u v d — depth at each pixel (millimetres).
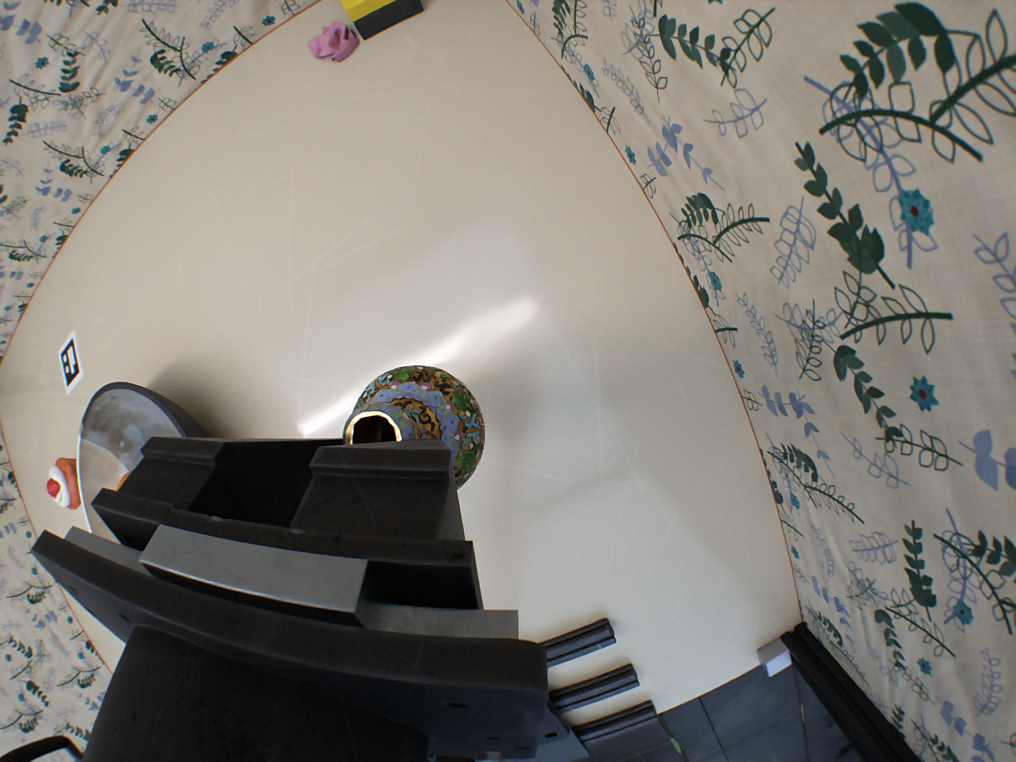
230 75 327
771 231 179
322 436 346
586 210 317
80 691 335
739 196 191
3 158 171
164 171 341
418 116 319
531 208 320
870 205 106
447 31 310
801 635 311
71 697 307
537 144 315
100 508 53
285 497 95
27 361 387
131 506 54
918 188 79
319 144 327
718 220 226
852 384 163
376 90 319
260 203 335
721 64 138
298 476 103
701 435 323
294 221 334
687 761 1284
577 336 325
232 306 344
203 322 348
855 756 1228
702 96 167
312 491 65
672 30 150
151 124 326
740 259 224
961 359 86
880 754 132
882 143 84
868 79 74
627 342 322
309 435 347
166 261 348
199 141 335
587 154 312
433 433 172
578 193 316
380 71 317
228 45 300
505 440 335
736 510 326
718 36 126
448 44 311
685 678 342
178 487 64
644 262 316
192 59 284
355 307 336
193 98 332
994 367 71
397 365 337
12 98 129
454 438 178
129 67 230
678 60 164
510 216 321
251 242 338
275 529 53
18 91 131
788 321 202
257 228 337
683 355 320
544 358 328
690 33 141
